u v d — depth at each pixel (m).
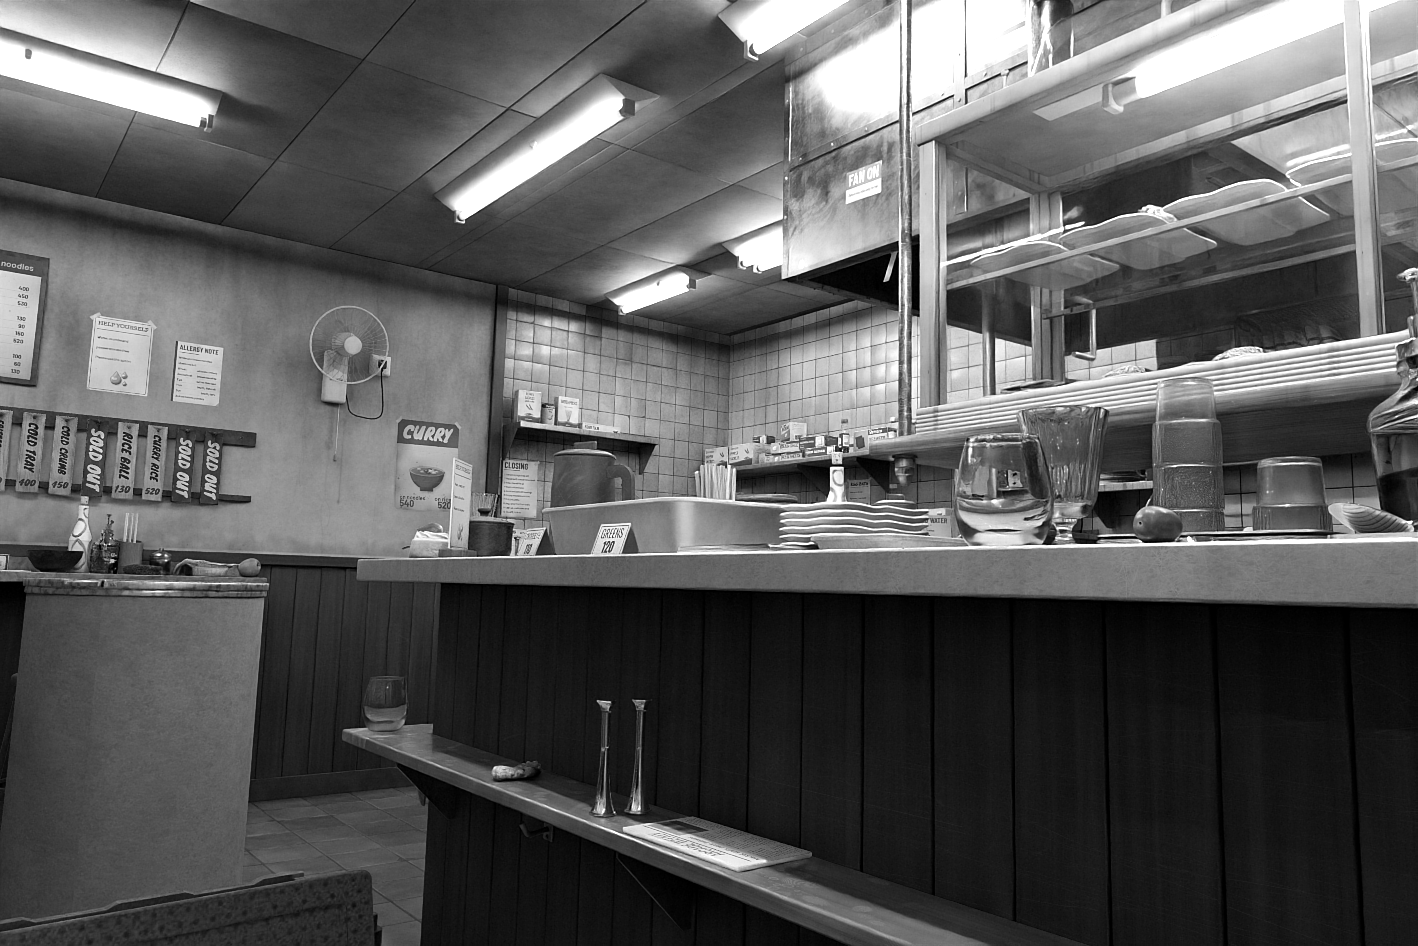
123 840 2.424
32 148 3.600
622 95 3.012
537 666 1.619
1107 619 0.853
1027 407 1.294
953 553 0.820
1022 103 1.354
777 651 1.175
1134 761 0.823
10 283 3.847
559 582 1.318
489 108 3.209
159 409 4.134
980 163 1.545
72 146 3.575
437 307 4.903
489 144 3.471
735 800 1.208
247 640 2.706
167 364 4.165
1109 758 0.840
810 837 1.102
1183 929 0.779
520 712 1.649
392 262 4.785
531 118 3.270
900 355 1.468
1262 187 1.159
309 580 4.436
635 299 5.137
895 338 4.966
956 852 0.953
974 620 0.962
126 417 4.059
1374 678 0.695
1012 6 2.218
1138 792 0.818
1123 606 0.843
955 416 1.384
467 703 1.804
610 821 1.232
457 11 2.669
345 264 4.648
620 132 3.356
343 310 4.377
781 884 0.986
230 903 1.693
